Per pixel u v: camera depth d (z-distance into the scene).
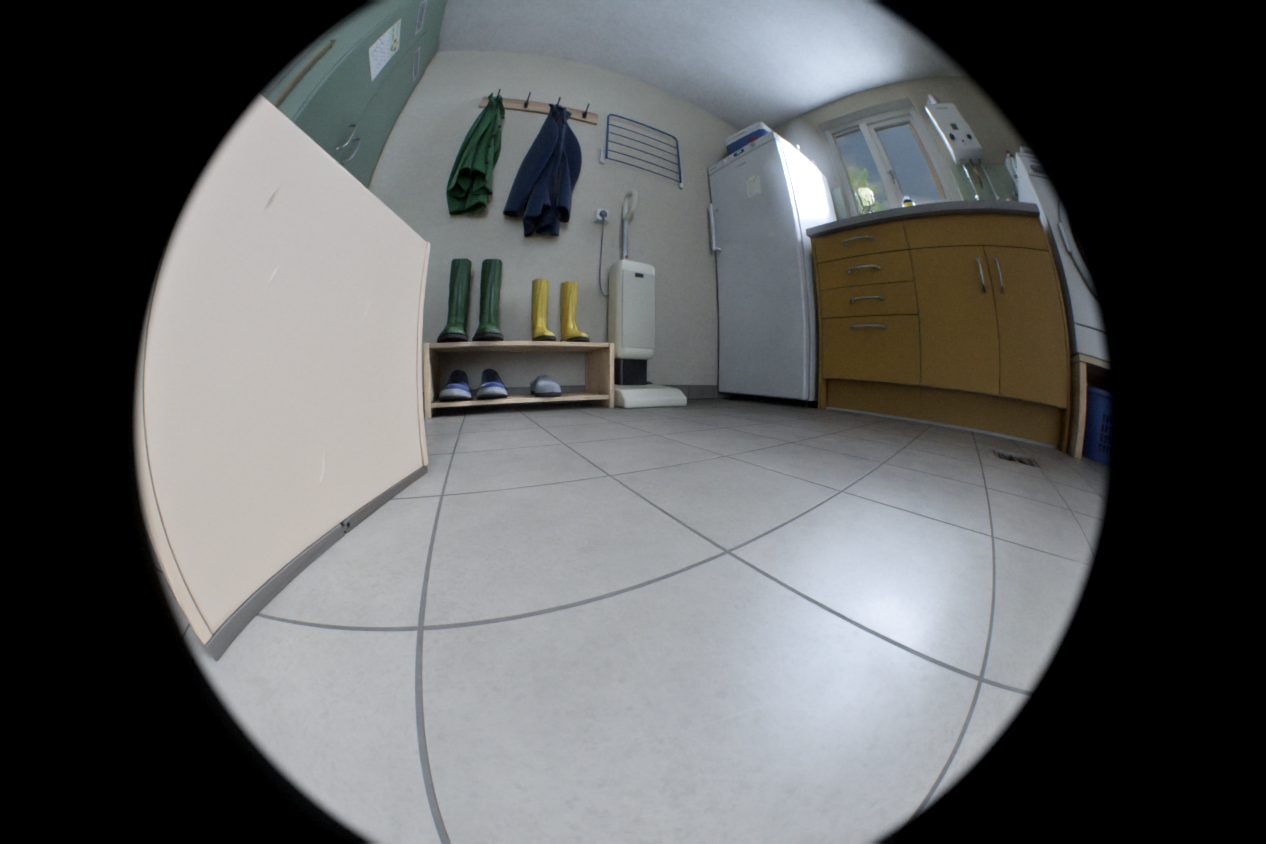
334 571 0.125
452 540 0.200
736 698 0.081
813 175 1.234
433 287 1.044
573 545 0.210
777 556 0.184
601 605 0.147
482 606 0.136
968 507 0.176
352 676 0.061
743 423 0.806
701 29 0.644
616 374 1.362
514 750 0.057
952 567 0.110
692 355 1.695
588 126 1.186
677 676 0.097
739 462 0.426
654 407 1.212
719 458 0.451
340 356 0.175
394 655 0.084
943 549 0.134
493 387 0.958
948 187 0.619
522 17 0.489
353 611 0.100
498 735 0.062
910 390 0.889
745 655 0.104
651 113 1.331
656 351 1.582
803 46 0.529
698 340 1.702
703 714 0.076
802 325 1.225
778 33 0.496
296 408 0.126
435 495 0.282
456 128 0.878
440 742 0.050
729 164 1.389
